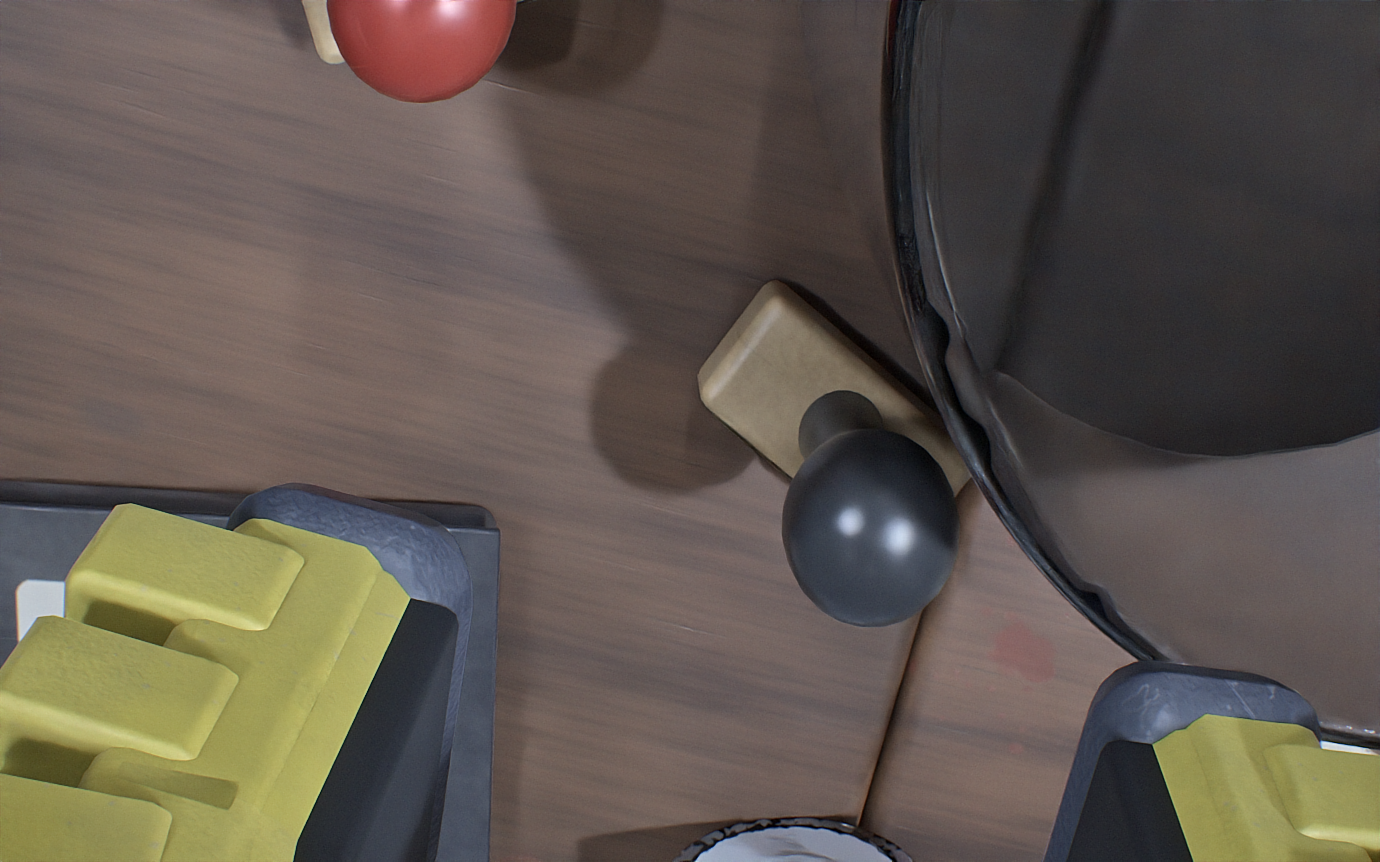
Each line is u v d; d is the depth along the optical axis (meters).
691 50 0.407
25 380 0.419
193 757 0.101
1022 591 0.443
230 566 0.114
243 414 0.423
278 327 0.419
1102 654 0.449
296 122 0.407
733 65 0.409
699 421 0.429
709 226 0.417
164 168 0.408
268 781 0.102
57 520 0.411
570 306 0.421
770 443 0.413
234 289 0.416
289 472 0.427
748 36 0.407
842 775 0.454
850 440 0.369
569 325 0.422
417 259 0.416
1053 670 0.449
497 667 0.442
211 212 0.411
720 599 0.440
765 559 0.438
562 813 0.453
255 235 0.413
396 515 0.120
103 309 0.416
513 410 0.426
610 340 0.423
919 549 0.362
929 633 0.447
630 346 0.424
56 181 0.408
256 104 0.406
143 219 0.411
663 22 0.405
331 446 0.426
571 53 0.406
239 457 0.426
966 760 0.454
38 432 0.422
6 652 0.419
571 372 0.425
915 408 0.415
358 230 0.414
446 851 0.436
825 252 0.420
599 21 0.405
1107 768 0.119
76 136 0.405
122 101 0.404
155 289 0.415
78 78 0.402
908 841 0.459
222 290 0.416
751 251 0.419
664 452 0.430
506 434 0.428
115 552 0.113
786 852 0.443
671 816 0.454
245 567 0.114
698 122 0.411
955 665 0.448
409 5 0.329
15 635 0.418
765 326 0.406
